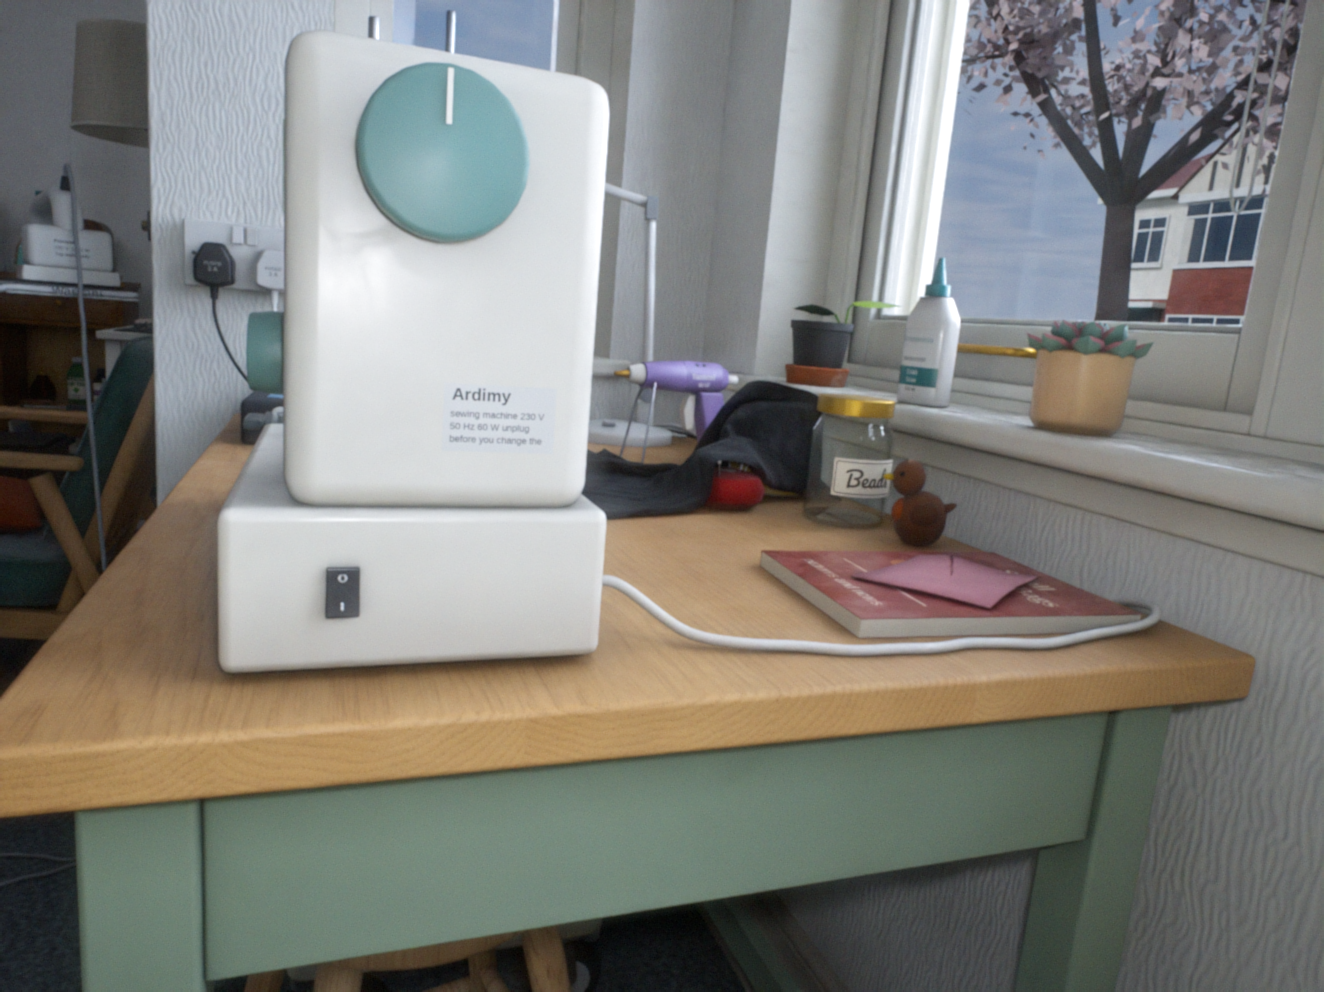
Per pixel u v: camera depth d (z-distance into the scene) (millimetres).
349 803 397
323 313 364
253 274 1190
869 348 1228
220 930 388
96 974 367
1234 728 601
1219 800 610
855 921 1026
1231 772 603
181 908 374
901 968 943
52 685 369
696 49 1365
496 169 351
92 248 1273
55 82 3152
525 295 391
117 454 1770
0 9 3059
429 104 338
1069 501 721
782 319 1287
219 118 1170
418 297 376
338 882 402
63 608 1754
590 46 1407
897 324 1167
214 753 341
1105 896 574
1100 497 692
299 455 374
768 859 483
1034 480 757
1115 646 536
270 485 419
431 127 339
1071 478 719
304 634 388
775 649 476
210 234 1164
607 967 1272
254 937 394
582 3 1409
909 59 1169
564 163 385
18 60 3104
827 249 1289
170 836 366
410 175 341
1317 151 653
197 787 342
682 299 1439
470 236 355
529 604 420
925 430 859
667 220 1404
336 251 361
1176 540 644
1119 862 572
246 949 394
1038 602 574
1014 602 569
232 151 1182
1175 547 645
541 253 389
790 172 1245
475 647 416
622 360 1401
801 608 559
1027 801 542
